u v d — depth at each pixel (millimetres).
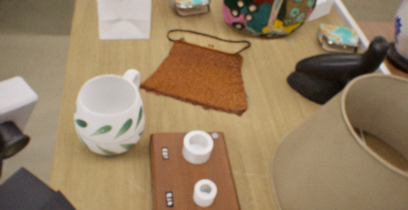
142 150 551
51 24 2035
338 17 902
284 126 629
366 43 853
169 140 529
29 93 183
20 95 180
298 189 493
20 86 183
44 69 1799
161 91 637
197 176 496
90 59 664
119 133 482
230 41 762
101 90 535
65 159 520
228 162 520
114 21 684
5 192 98
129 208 486
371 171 412
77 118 484
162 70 669
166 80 646
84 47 683
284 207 514
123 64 669
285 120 639
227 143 585
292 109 660
